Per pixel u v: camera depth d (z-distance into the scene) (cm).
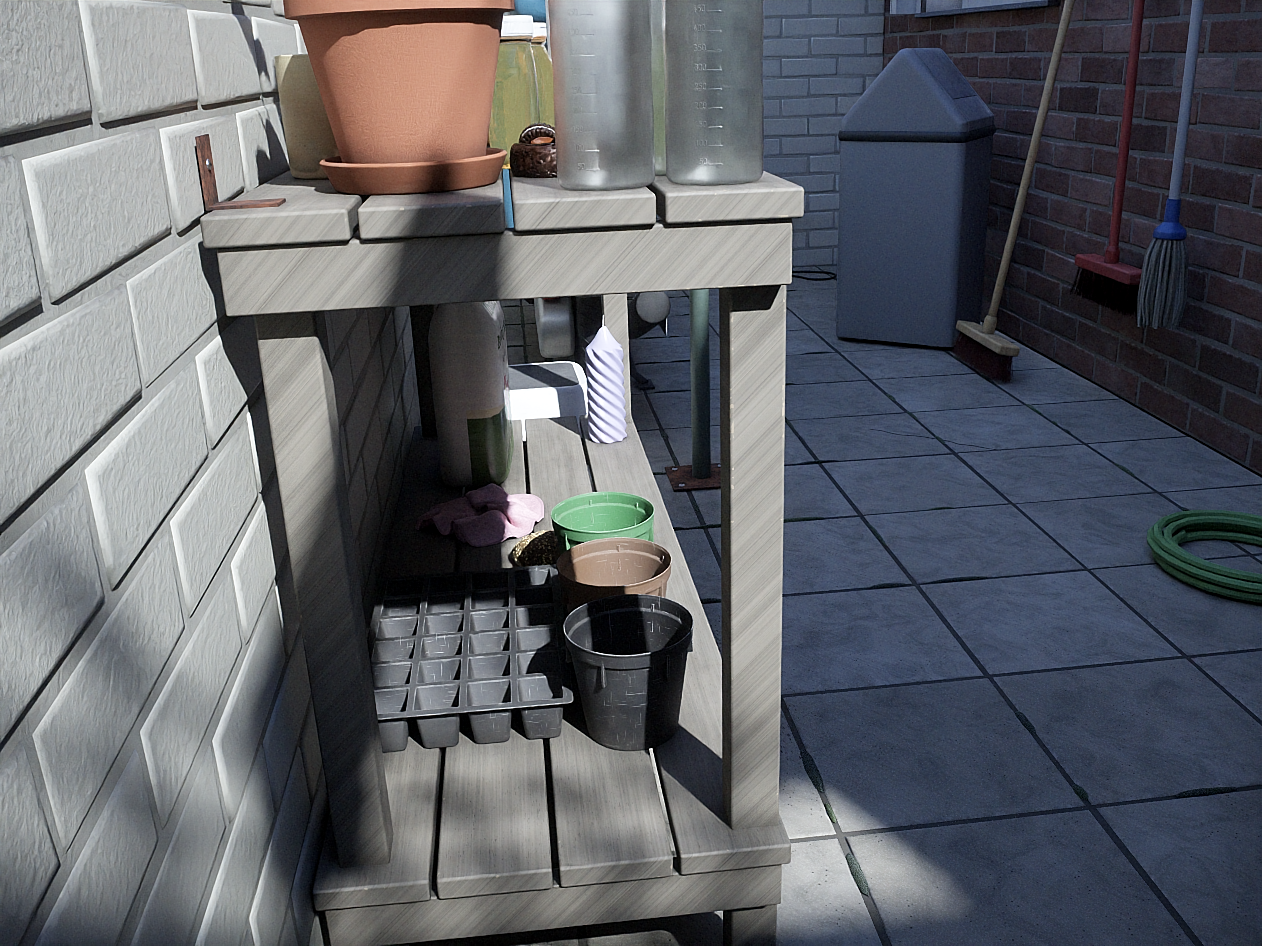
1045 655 167.0
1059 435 259.7
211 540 75.5
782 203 79.3
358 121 81.5
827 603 185.1
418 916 97.4
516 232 78.4
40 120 51.4
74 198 55.2
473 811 104.5
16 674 45.4
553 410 229.7
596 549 132.7
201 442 75.0
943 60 329.9
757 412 87.4
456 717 112.7
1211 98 238.5
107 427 58.5
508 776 109.5
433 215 76.8
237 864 75.5
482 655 121.8
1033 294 330.4
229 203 79.7
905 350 336.4
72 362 53.6
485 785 108.2
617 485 182.5
